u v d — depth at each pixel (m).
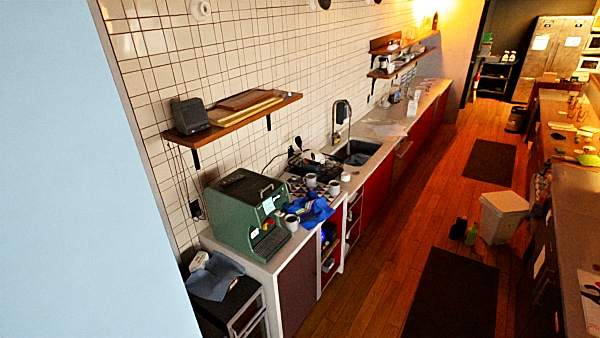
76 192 0.340
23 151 0.292
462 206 3.616
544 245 2.124
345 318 2.424
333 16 2.771
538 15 6.171
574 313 1.443
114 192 0.377
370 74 3.781
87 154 0.340
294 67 2.464
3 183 0.285
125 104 1.422
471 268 2.796
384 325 2.358
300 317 2.238
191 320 0.560
